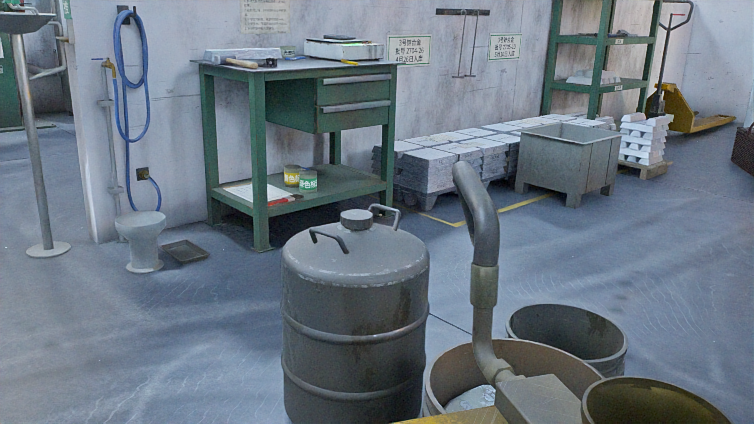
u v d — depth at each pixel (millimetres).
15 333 2092
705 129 6128
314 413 1567
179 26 2867
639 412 720
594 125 4460
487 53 4446
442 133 4005
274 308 2313
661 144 4331
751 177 4373
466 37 4248
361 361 1493
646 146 4237
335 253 1493
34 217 3180
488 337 1017
